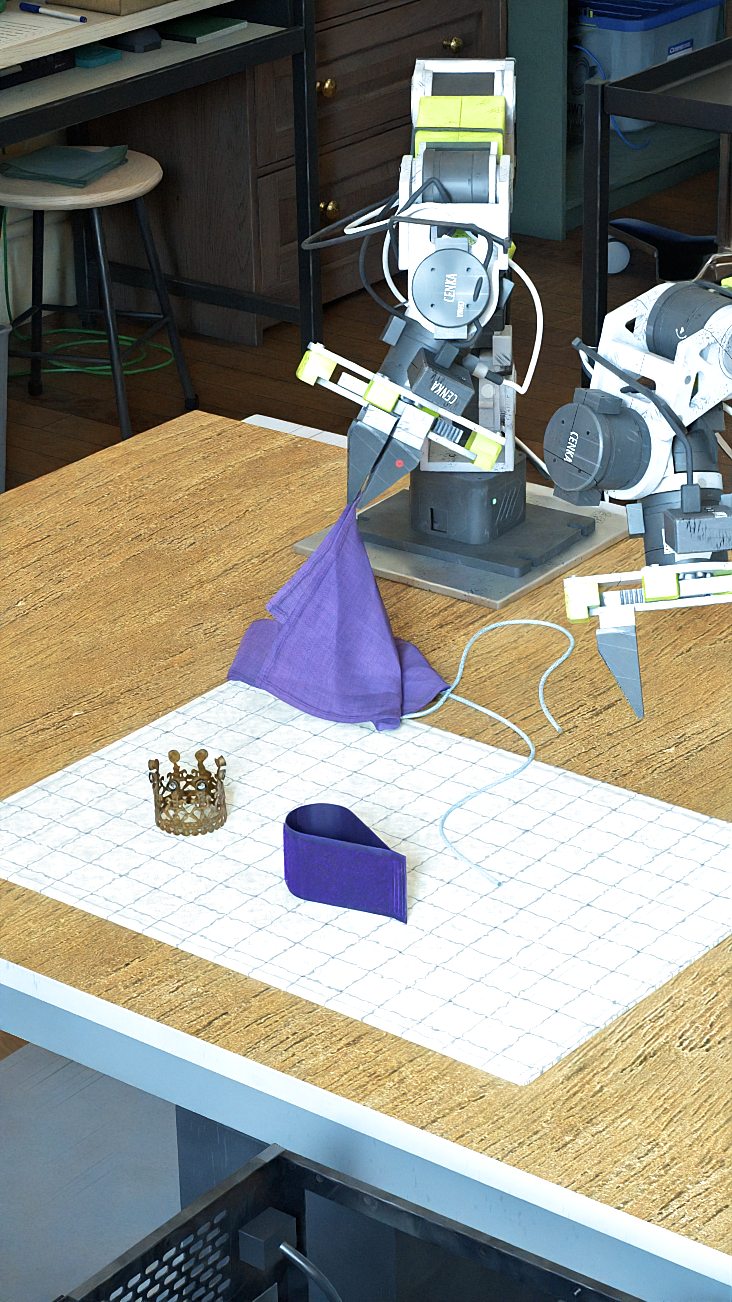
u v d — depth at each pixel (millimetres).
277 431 2839
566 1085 1807
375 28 5569
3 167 4924
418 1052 1844
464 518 2527
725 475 4878
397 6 5620
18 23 4630
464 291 2173
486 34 5855
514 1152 1744
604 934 1965
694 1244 1663
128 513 2658
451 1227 1590
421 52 5702
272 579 2517
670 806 2127
